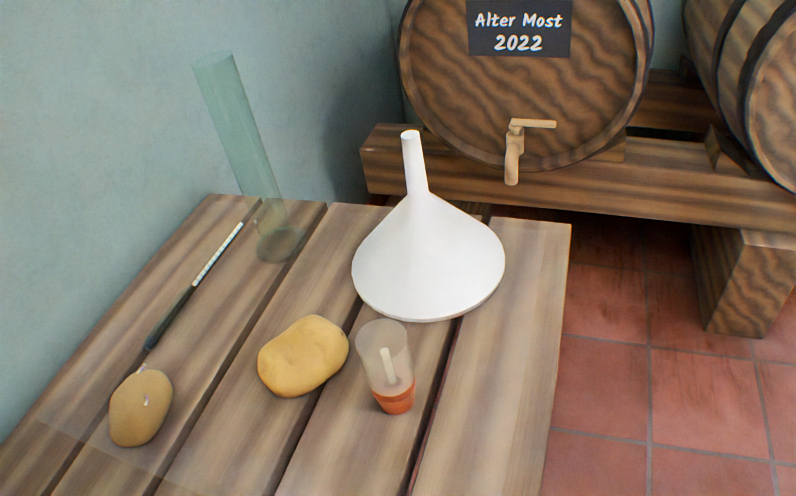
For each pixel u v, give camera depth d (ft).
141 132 2.041
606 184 2.939
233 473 1.346
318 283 1.884
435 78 2.716
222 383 1.592
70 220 1.753
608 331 3.508
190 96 2.300
